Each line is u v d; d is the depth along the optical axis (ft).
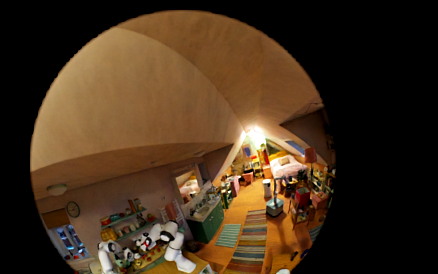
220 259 3.227
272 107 2.292
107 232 2.240
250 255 2.413
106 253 1.024
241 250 3.176
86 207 2.230
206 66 1.057
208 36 0.362
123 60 0.416
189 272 1.499
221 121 3.121
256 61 0.647
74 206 1.714
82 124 0.546
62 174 0.629
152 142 1.586
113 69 0.429
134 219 3.840
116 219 2.941
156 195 5.259
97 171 1.628
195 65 1.021
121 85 0.650
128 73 0.593
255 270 1.232
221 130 3.596
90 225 2.024
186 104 1.582
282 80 0.640
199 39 0.437
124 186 4.068
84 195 2.340
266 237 2.891
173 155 3.735
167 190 5.911
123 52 0.326
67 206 1.384
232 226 6.024
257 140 12.559
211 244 4.974
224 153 8.386
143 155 2.091
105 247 1.180
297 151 4.482
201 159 9.713
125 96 0.787
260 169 12.802
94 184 2.899
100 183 3.155
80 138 0.598
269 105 2.330
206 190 8.965
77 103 0.360
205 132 2.727
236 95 2.188
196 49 0.646
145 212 4.426
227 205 9.293
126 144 1.220
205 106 1.995
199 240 5.718
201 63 0.976
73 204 1.703
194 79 1.268
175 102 1.391
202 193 8.344
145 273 1.455
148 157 2.500
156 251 2.965
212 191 8.632
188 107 1.666
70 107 0.307
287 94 0.915
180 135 2.019
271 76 0.828
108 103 0.681
